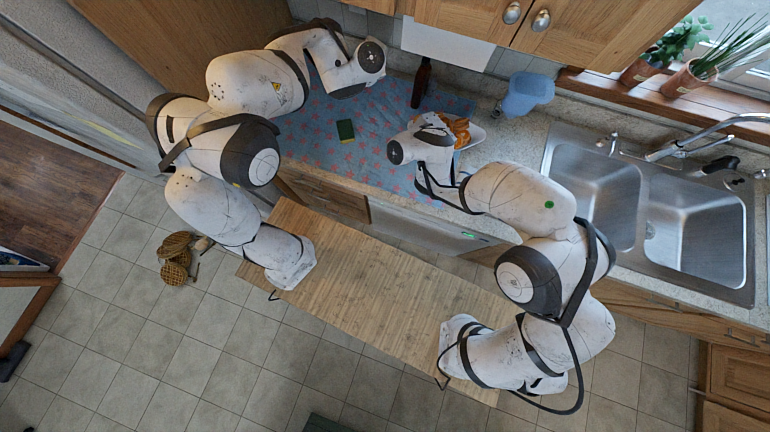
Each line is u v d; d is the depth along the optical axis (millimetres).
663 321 1393
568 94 955
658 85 850
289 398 1596
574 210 389
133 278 1781
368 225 1876
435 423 1562
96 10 504
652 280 891
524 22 513
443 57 763
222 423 1563
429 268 982
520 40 548
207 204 407
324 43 588
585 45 514
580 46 519
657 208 1153
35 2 453
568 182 1186
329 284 967
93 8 499
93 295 1753
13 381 1621
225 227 464
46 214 1899
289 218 1032
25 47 460
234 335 1688
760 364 1351
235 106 382
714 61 722
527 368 480
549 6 475
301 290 961
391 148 661
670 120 913
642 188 974
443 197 634
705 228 1049
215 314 1721
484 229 937
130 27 564
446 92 1087
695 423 1562
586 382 1618
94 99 575
